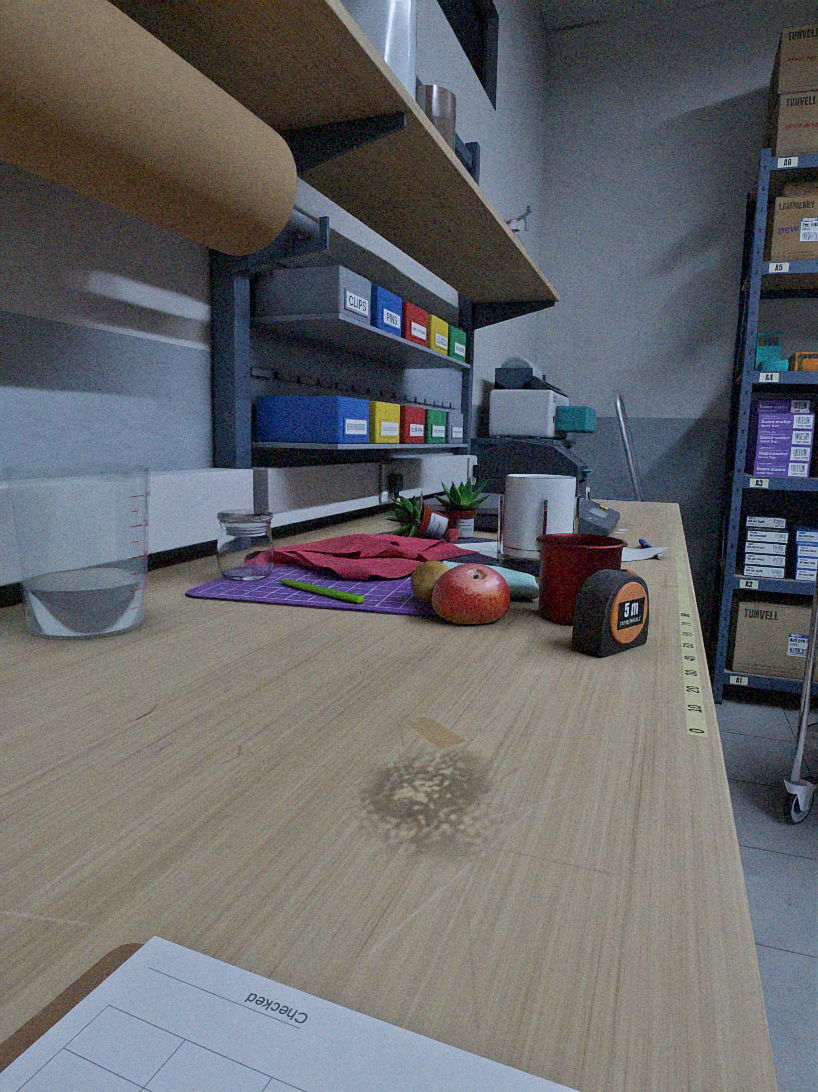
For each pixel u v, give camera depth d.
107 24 0.498
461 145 1.965
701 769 0.374
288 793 0.340
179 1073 0.183
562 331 3.342
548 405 2.314
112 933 0.240
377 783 0.351
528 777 0.362
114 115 0.521
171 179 0.606
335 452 1.440
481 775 0.363
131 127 0.539
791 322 2.998
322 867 0.282
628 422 3.296
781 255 2.570
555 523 0.861
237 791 0.341
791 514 3.107
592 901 0.264
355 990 0.218
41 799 0.327
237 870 0.278
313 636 0.609
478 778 0.359
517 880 0.276
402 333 1.273
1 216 0.689
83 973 0.221
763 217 2.548
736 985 0.223
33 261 0.729
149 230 0.887
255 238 0.757
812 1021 1.264
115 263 0.838
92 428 0.825
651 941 0.243
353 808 0.328
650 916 0.256
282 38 0.722
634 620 0.581
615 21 3.059
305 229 0.907
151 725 0.415
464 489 1.192
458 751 0.391
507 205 2.663
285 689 0.480
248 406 1.046
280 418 1.072
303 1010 0.205
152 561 0.943
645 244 3.158
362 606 0.708
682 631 0.650
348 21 0.703
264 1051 0.190
